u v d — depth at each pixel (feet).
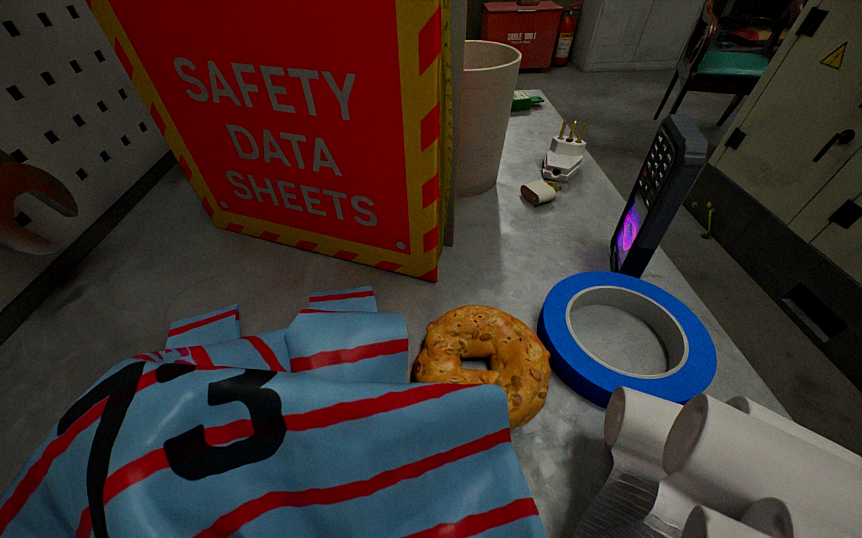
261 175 0.959
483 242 1.142
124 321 0.950
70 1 1.111
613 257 1.029
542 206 1.274
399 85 0.652
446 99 0.735
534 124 1.776
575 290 0.894
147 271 1.087
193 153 0.996
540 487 0.648
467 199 1.319
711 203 5.327
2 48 0.924
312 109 0.755
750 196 4.709
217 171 1.014
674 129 0.748
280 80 0.734
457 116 0.826
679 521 0.369
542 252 1.100
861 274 3.537
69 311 0.981
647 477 0.514
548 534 0.599
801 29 3.987
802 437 0.414
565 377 0.779
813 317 4.127
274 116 0.804
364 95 0.691
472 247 1.126
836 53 3.686
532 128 1.743
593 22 10.211
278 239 1.144
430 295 0.987
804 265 4.061
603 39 10.346
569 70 11.206
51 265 1.033
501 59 1.209
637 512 0.495
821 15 3.803
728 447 0.351
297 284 1.031
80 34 1.141
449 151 0.850
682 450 0.396
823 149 3.716
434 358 0.752
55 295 1.025
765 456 0.342
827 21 3.757
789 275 4.230
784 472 0.333
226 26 0.693
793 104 4.123
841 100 3.656
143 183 1.388
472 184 1.287
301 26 0.641
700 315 0.913
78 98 1.127
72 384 0.822
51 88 1.045
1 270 0.906
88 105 1.161
